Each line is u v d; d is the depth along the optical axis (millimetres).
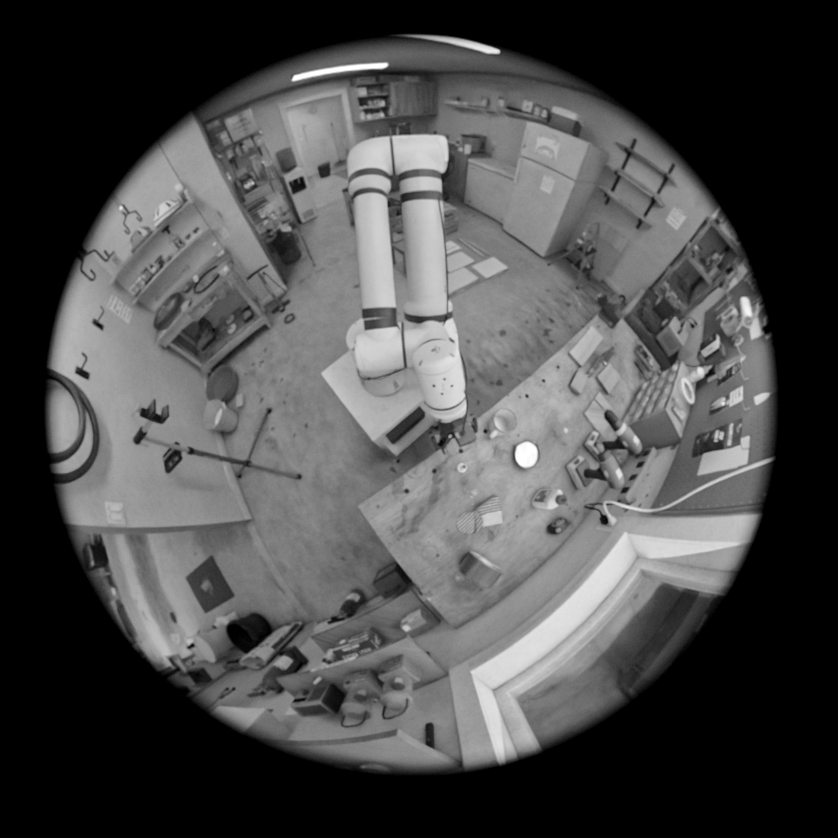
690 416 477
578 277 2331
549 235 2071
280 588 1367
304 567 1441
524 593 587
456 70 997
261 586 1360
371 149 352
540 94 830
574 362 926
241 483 1661
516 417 855
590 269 2092
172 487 927
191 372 1720
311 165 3798
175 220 867
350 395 949
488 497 766
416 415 1476
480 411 1801
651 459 584
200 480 1230
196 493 1120
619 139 710
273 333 2150
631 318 966
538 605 484
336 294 2268
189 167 600
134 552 1278
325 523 1562
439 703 279
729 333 360
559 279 2300
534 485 769
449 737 154
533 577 638
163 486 854
